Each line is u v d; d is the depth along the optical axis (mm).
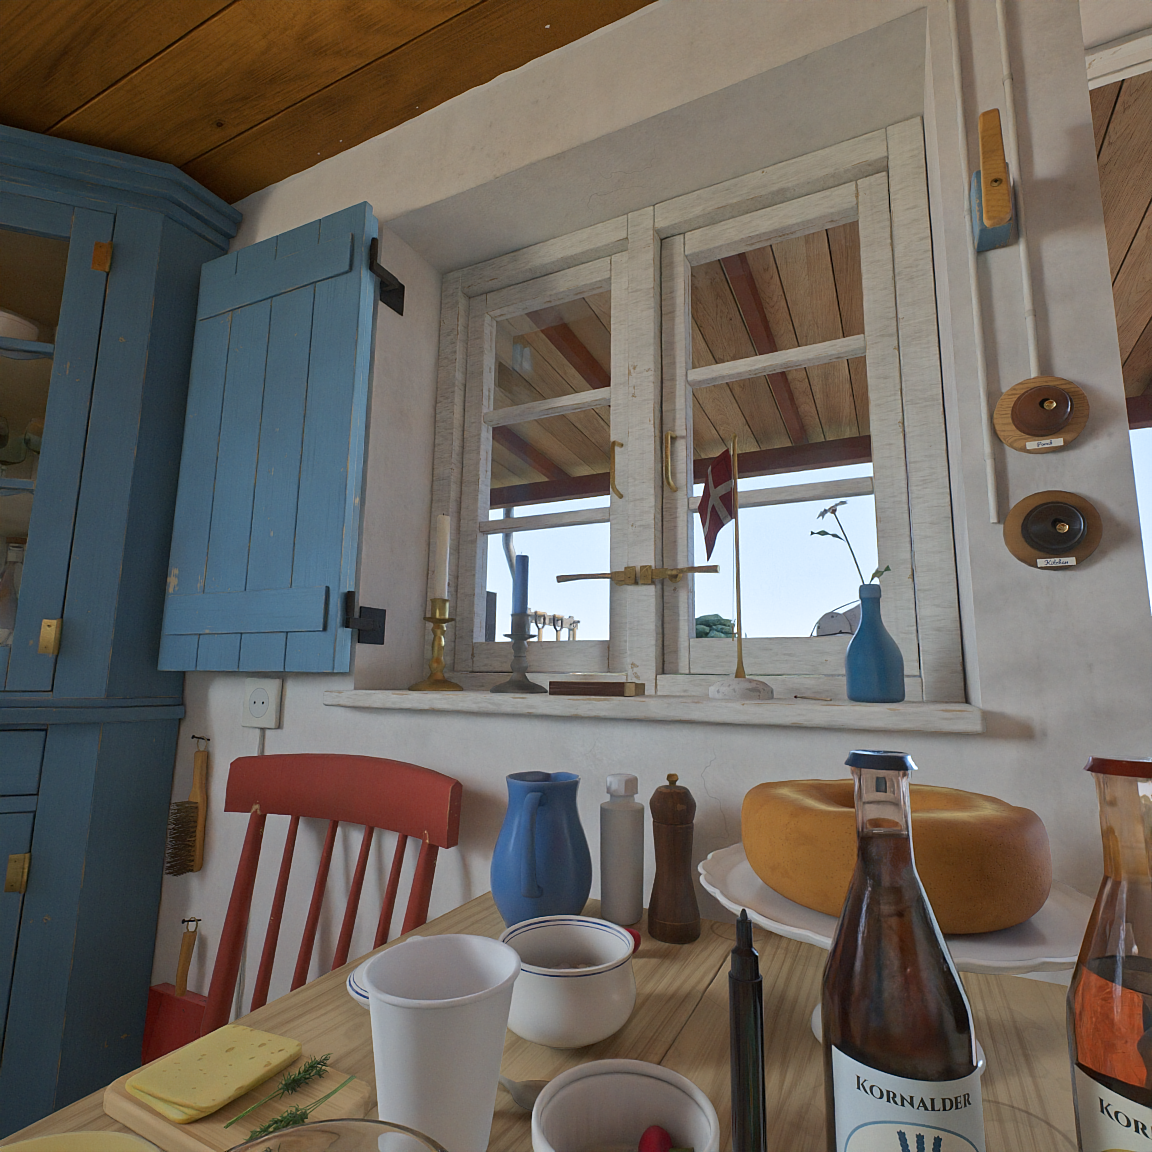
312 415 1062
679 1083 347
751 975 277
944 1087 248
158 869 1151
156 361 1197
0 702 1035
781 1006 517
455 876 890
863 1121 256
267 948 901
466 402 1252
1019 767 623
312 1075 396
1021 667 634
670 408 1055
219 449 1152
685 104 904
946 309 753
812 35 830
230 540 1104
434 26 981
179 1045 1063
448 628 1173
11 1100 982
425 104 1114
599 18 966
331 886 987
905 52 827
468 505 1214
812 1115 389
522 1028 438
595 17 964
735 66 874
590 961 528
